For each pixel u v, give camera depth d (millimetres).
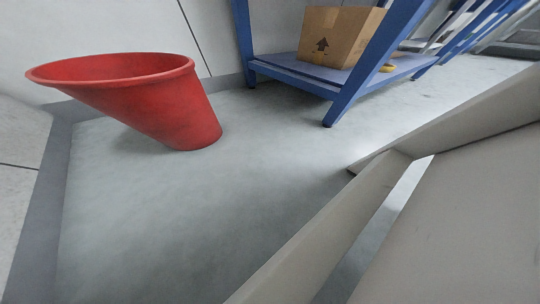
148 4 384
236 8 458
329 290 213
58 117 452
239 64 679
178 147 384
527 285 51
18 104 371
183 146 379
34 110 398
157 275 217
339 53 482
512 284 54
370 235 269
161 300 199
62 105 438
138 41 427
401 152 225
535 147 100
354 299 89
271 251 245
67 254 231
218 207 297
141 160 380
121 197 304
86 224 264
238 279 218
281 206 303
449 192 116
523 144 110
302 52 574
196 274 220
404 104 706
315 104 666
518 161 99
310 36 508
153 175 347
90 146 410
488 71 1305
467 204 96
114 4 353
